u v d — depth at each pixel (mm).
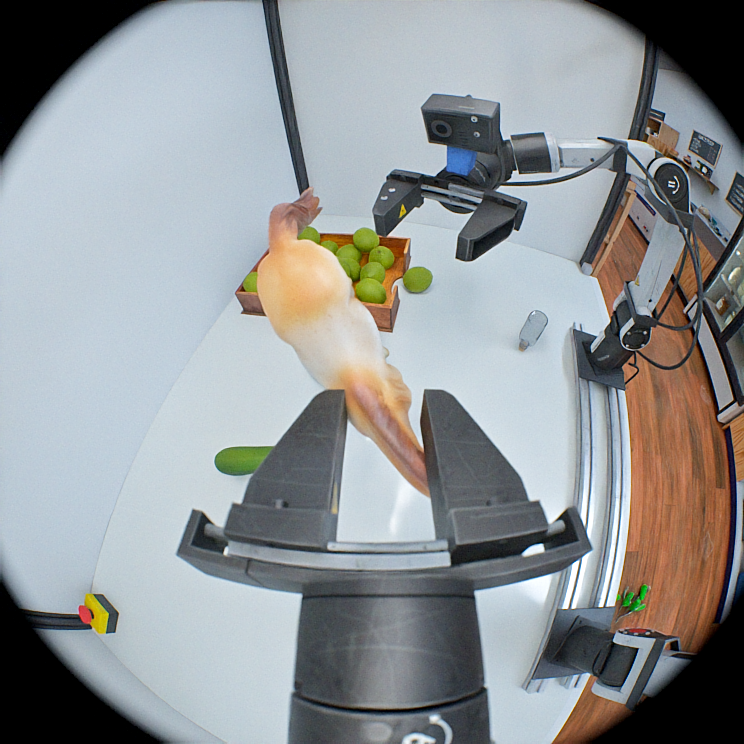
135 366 439
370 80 474
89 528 315
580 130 403
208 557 70
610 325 420
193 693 193
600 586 271
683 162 1451
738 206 807
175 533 378
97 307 326
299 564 74
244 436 482
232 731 151
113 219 301
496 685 221
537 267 700
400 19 302
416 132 579
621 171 199
